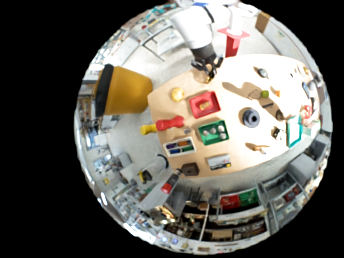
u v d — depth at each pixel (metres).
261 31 0.556
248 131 0.365
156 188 1.446
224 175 1.380
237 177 1.338
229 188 1.414
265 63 0.278
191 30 0.092
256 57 0.283
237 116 0.365
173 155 0.449
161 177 1.746
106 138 2.603
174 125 0.342
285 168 1.082
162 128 0.256
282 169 1.106
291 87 0.256
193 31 0.096
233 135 0.382
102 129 1.438
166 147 0.447
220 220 0.619
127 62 1.496
